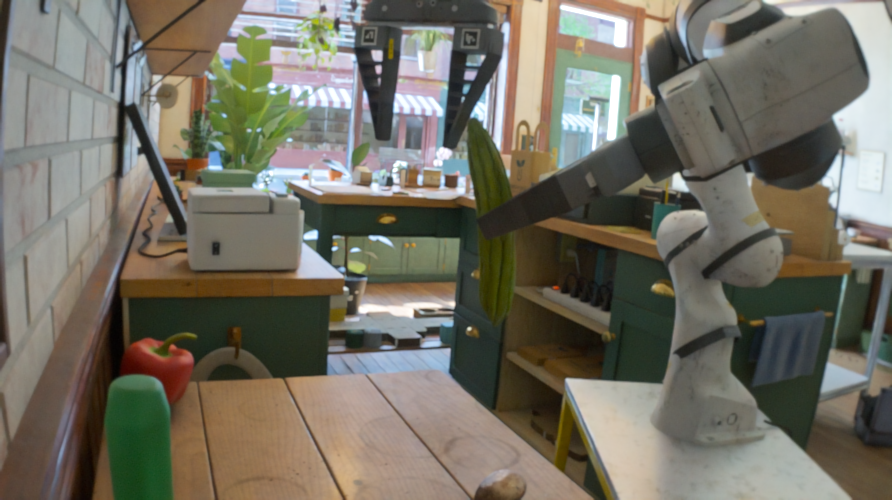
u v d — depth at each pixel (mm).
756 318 1471
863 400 2536
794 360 1475
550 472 602
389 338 2970
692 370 1039
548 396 2570
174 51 1893
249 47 3163
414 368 3242
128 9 1217
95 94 825
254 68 3247
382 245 5035
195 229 970
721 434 1040
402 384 812
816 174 522
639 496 849
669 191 1812
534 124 5780
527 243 2394
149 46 1772
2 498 292
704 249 1009
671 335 1589
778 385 1568
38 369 461
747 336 1469
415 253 5154
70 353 532
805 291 1540
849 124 4195
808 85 415
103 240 990
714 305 1032
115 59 978
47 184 507
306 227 4778
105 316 746
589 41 5846
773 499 825
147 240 1199
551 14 5622
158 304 937
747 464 943
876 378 3327
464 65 565
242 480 542
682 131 424
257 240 1014
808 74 412
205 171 1705
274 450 606
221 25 1412
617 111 6121
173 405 680
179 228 1247
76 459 504
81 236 737
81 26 638
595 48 5885
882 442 2360
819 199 1559
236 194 989
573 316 2048
